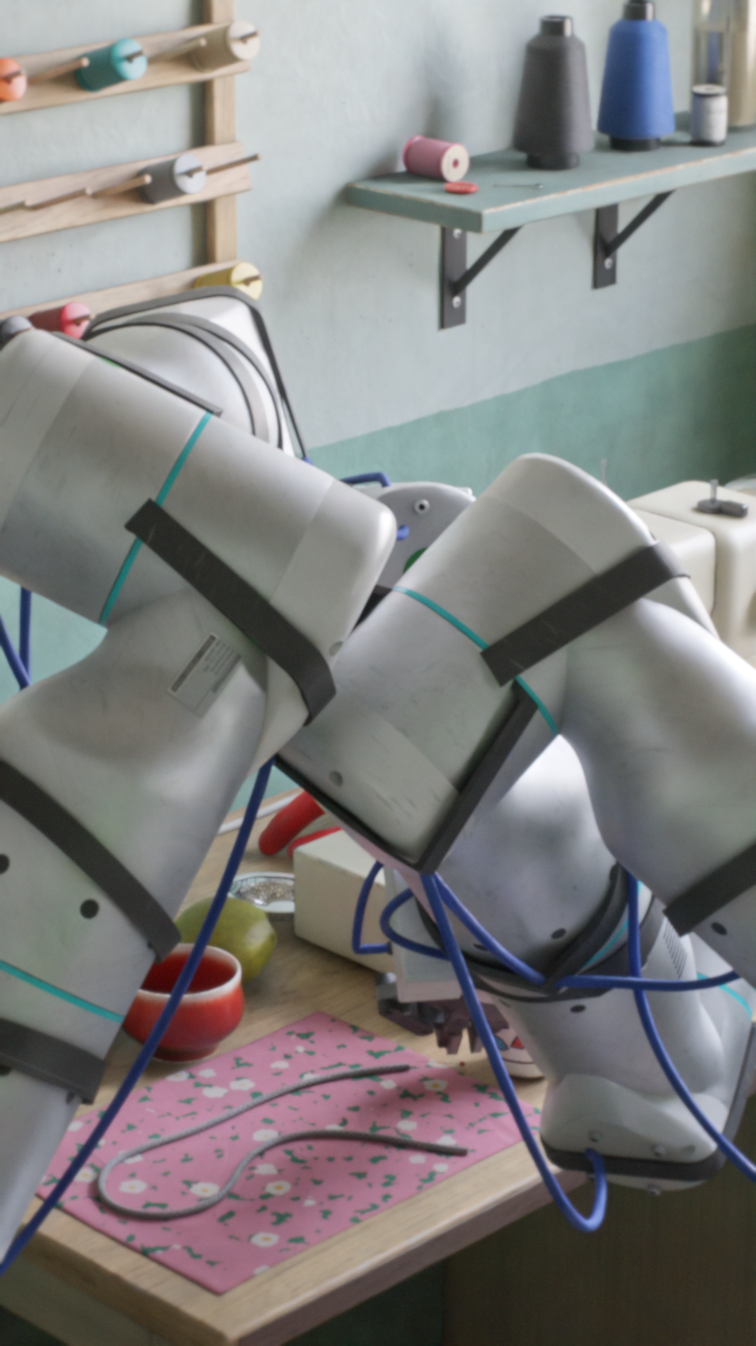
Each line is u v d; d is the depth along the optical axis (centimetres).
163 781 133.3
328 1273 193.5
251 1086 214.9
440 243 258.8
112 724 133.4
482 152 259.6
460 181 249.6
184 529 135.3
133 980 135.4
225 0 234.8
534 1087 215.0
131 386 138.0
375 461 260.0
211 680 135.3
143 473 135.6
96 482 135.3
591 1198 275.8
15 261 229.1
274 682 136.8
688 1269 269.7
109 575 136.3
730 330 288.0
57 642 240.4
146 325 150.3
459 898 156.9
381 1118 210.9
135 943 134.4
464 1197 201.8
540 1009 166.1
